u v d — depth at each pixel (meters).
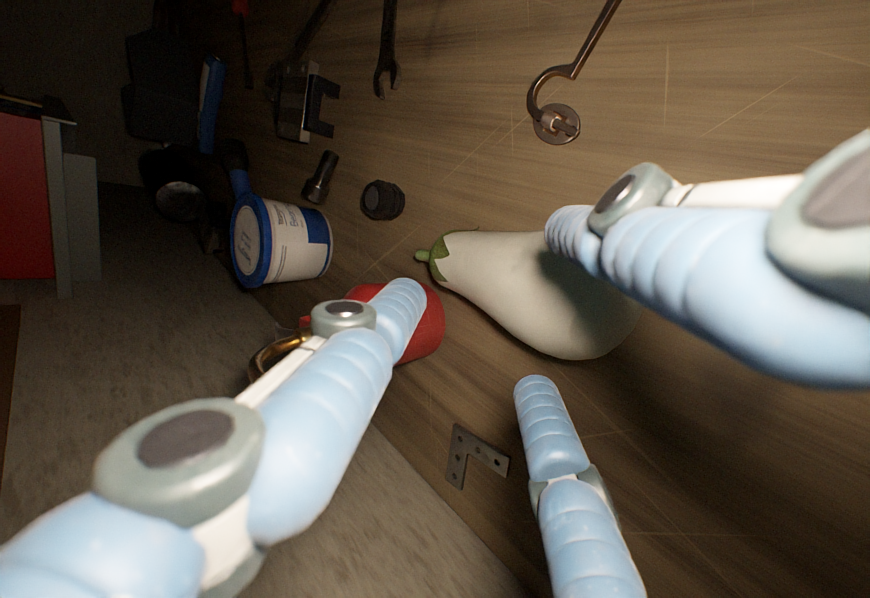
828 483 0.159
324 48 0.426
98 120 1.113
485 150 0.275
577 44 0.223
